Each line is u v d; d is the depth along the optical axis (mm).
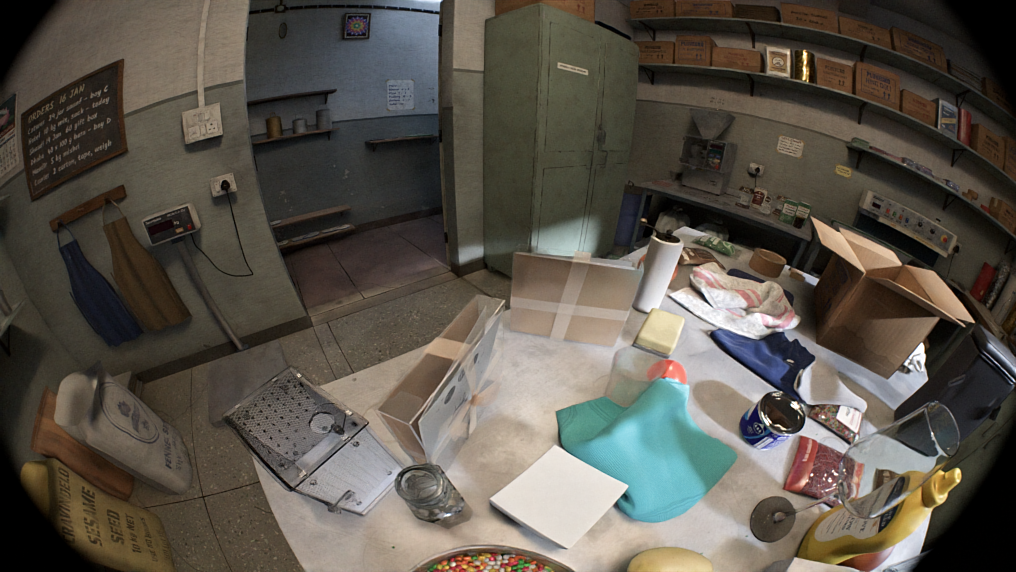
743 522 145
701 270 578
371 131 2382
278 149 1947
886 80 500
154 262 767
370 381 352
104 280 589
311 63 1708
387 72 2148
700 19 1257
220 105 753
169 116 615
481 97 1501
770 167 1657
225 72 683
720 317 453
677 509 176
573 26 1097
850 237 451
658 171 2436
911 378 209
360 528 170
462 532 181
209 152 823
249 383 1017
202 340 1092
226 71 683
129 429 367
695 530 156
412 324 1607
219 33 548
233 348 1234
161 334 910
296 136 1990
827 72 833
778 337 396
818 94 1068
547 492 190
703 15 1213
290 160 2061
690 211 2350
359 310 1701
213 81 670
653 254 442
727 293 472
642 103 2239
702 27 1392
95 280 555
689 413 300
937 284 198
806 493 140
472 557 140
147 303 801
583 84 1336
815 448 185
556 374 376
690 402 315
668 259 430
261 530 461
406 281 2012
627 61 1436
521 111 1351
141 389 787
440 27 1241
